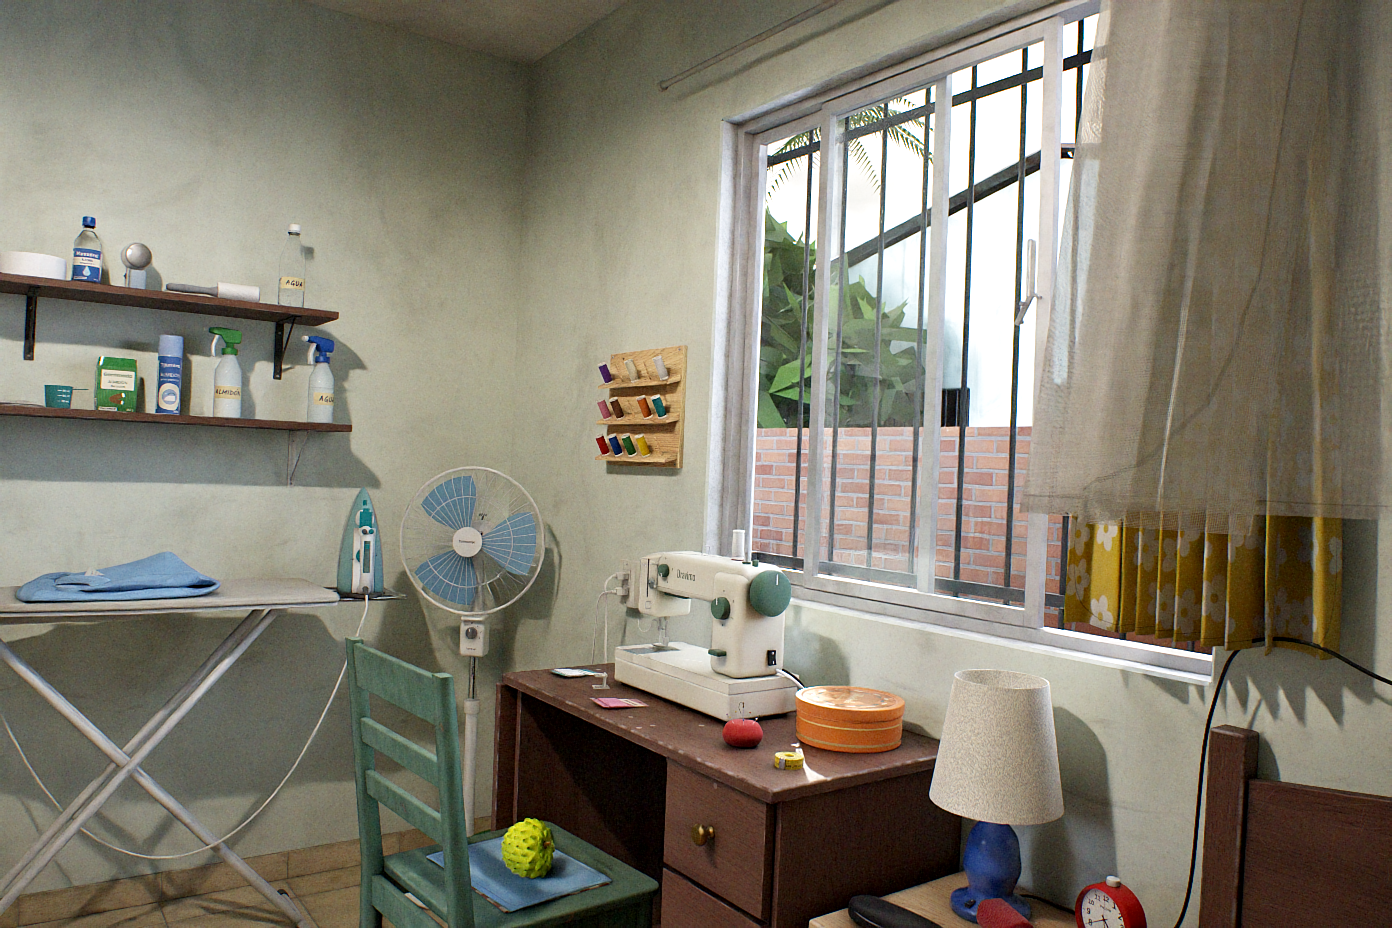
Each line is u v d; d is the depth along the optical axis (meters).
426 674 1.608
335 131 2.873
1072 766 1.569
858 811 1.572
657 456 2.473
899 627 1.872
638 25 2.698
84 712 2.525
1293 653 1.310
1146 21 0.563
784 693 1.882
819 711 1.681
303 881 2.815
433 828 1.640
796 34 2.171
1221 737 1.327
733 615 1.839
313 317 2.660
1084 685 1.558
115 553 2.563
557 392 2.985
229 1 2.694
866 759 1.628
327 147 2.861
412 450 3.029
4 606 2.054
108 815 2.560
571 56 2.999
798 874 1.499
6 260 2.291
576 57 2.974
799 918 1.502
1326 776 1.270
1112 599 1.397
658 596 2.070
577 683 2.104
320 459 2.868
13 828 2.434
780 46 2.213
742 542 1.956
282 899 2.557
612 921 1.788
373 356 2.953
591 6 2.786
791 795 1.474
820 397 2.154
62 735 2.497
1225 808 1.318
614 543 2.695
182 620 2.660
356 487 2.931
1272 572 1.250
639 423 2.522
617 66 2.779
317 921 2.575
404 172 2.996
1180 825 1.423
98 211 2.524
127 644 2.583
